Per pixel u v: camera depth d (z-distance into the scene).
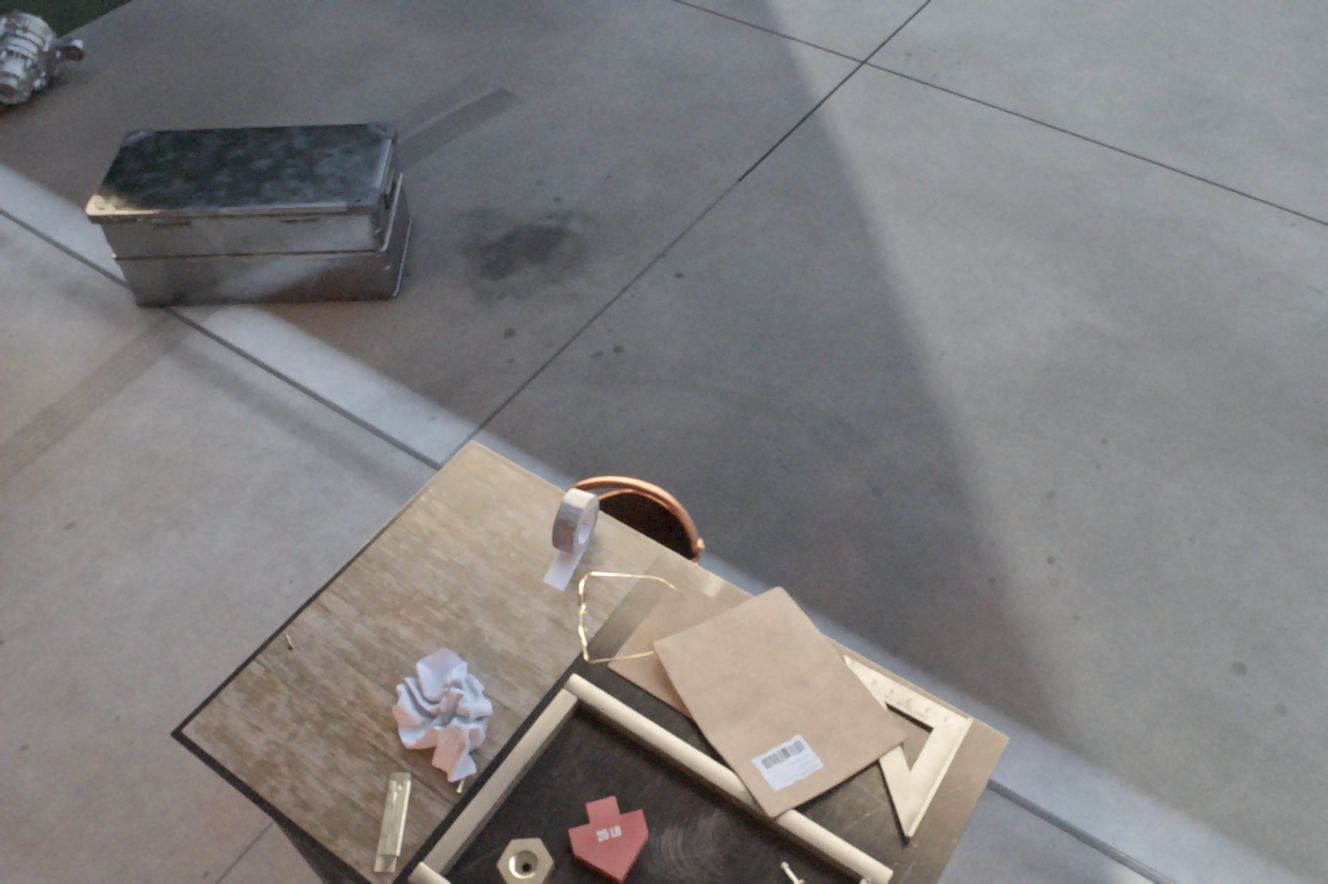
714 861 1.243
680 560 1.520
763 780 1.282
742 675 1.389
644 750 1.333
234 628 2.417
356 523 2.612
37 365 2.958
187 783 2.176
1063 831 2.126
